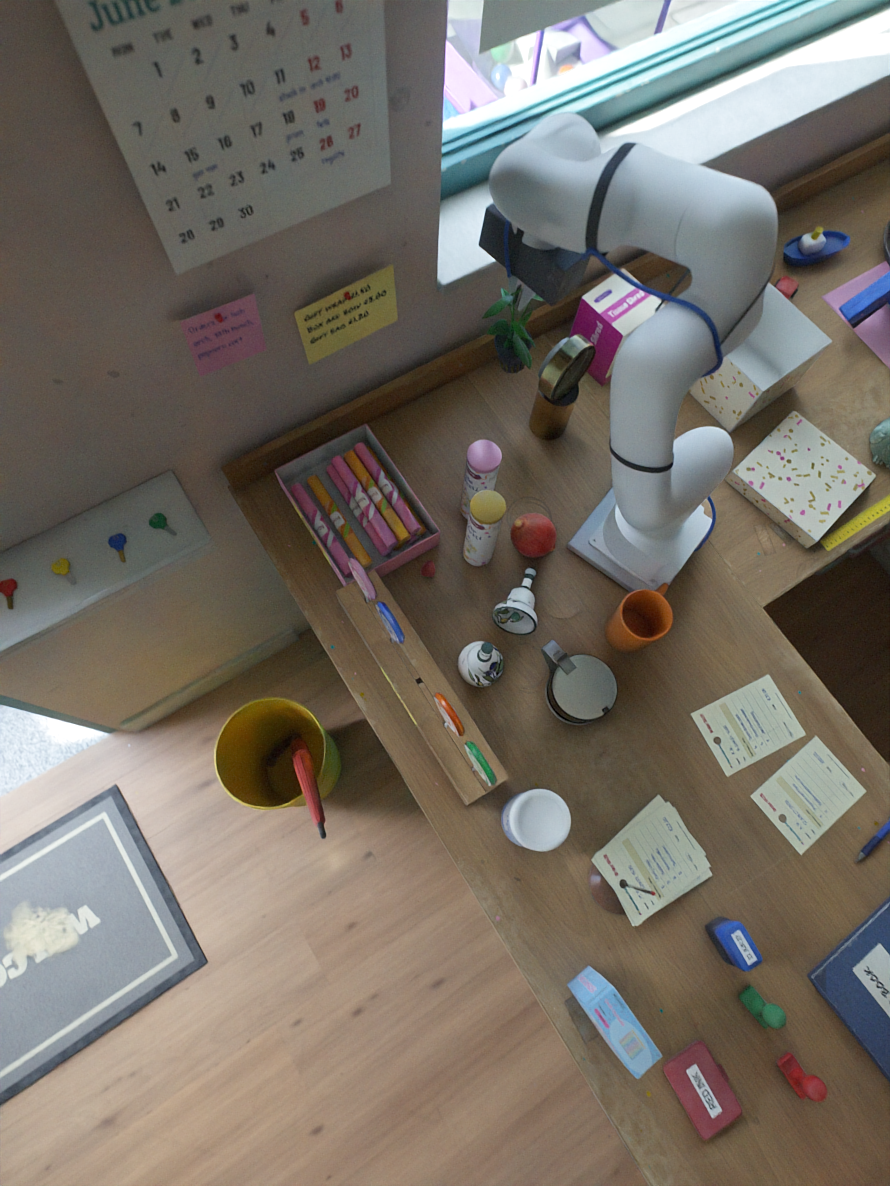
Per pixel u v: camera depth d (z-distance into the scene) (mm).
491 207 792
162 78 546
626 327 1063
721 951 893
